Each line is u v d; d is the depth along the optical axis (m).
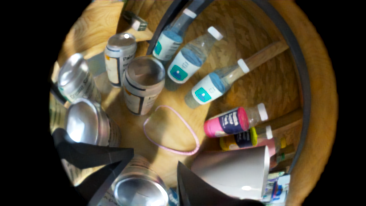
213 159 0.167
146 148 0.151
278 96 0.291
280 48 0.134
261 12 0.087
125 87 0.080
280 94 0.278
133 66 0.081
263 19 0.110
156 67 0.104
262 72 0.289
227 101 0.484
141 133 0.158
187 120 0.251
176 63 0.173
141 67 0.088
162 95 0.228
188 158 0.203
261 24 0.151
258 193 0.052
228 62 0.355
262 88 0.329
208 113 0.325
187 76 0.199
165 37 0.150
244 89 0.389
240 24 0.209
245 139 0.220
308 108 0.109
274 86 0.283
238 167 0.108
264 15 0.090
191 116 0.267
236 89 0.414
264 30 0.166
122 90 0.156
